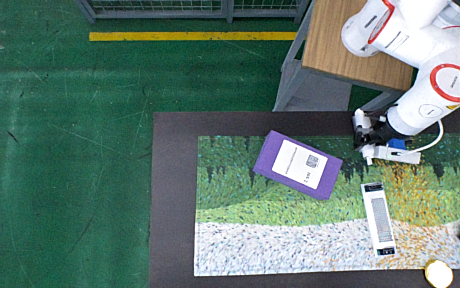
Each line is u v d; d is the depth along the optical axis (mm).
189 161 808
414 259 778
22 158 1554
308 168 737
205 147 815
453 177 817
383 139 683
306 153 744
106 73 1645
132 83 1639
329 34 1000
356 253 777
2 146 1562
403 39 571
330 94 1391
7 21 1684
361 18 895
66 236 1493
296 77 1072
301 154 743
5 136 1571
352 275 768
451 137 837
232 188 798
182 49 1681
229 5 1560
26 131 1579
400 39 573
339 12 1015
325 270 763
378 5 809
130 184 1545
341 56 987
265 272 763
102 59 1659
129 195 1535
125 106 1616
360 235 785
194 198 791
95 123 1595
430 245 785
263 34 1709
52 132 1581
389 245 761
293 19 1731
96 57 1660
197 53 1679
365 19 877
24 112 1596
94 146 1574
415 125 594
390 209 798
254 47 1694
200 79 1653
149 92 1633
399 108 604
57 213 1511
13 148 1562
